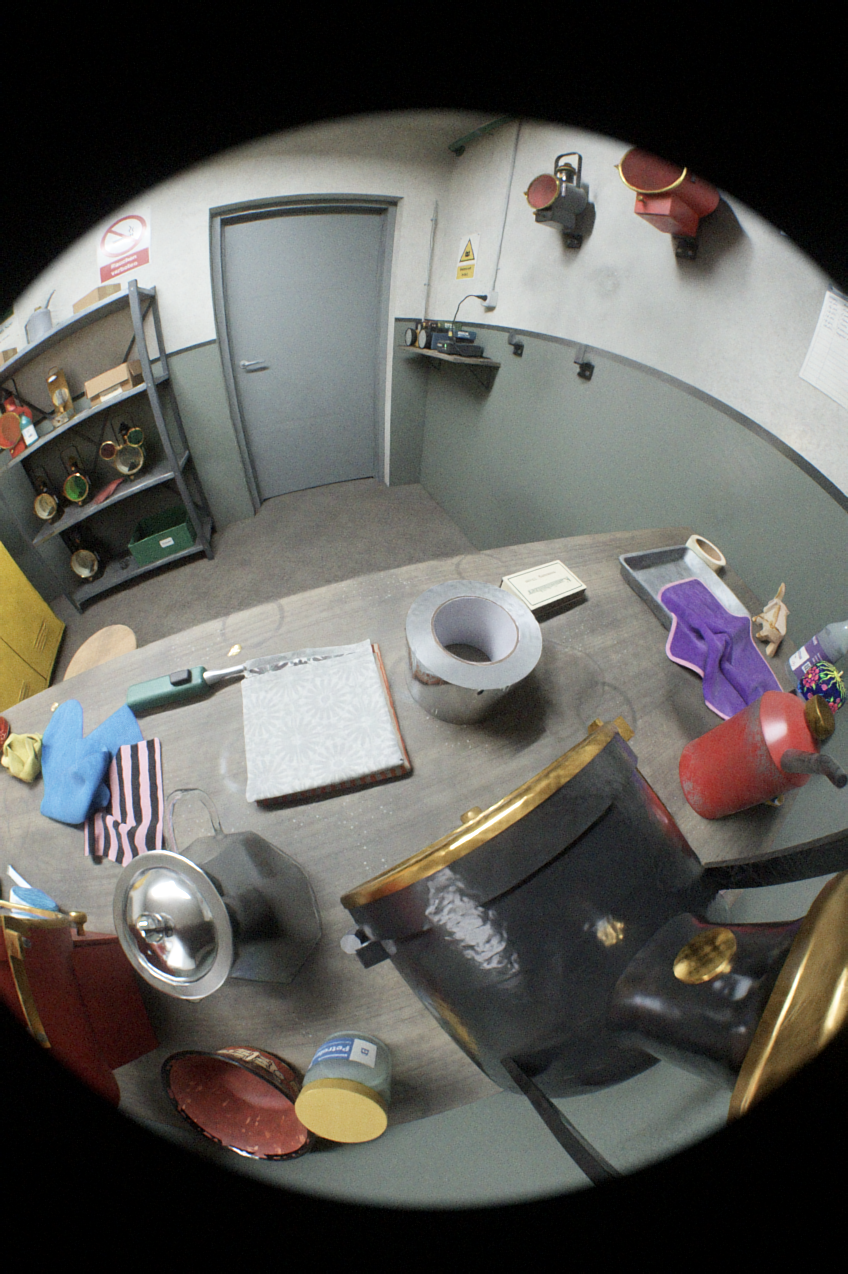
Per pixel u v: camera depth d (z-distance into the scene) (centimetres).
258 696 30.9
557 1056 5.2
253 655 34.7
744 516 54.5
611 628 42.3
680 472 66.8
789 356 22.5
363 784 28.3
